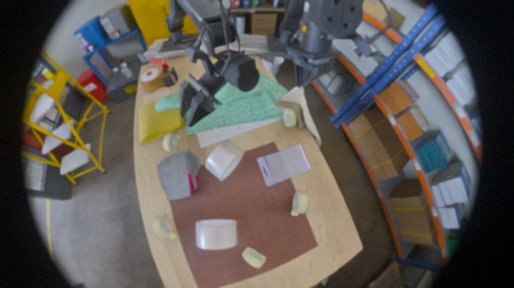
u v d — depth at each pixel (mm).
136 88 1379
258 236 317
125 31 896
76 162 814
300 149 418
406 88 712
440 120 669
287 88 1643
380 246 943
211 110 338
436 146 528
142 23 891
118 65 1391
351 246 308
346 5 98
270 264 287
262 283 265
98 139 1180
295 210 325
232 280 263
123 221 901
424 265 513
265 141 426
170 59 569
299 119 433
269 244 310
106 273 650
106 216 883
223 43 254
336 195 372
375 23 617
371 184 1221
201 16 217
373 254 913
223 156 299
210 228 239
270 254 299
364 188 1200
